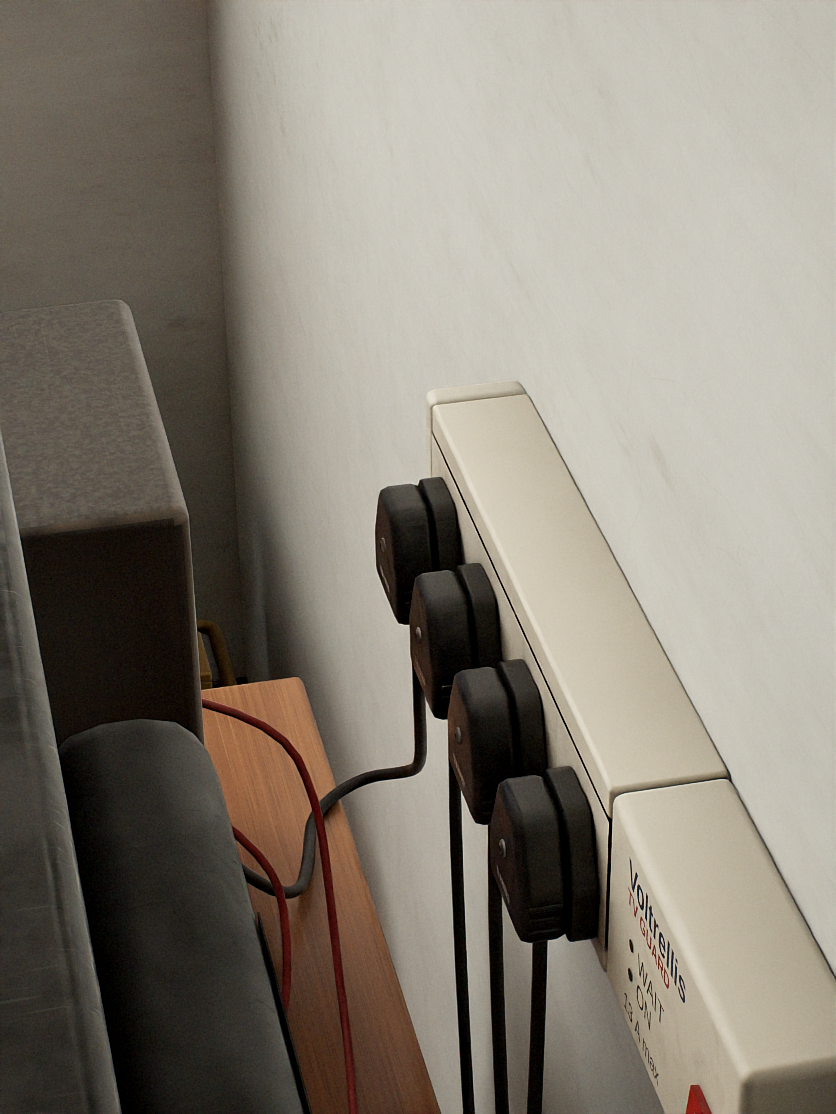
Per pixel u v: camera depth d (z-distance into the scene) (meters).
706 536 0.822
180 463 2.083
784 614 0.754
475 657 0.960
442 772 1.341
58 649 0.926
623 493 0.914
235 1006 0.450
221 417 2.069
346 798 1.703
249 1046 0.442
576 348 0.953
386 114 1.258
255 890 1.120
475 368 1.132
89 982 0.324
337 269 1.462
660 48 0.802
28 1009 0.317
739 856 0.793
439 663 0.954
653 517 0.880
